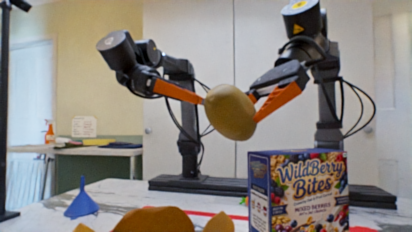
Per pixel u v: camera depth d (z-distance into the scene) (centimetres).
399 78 155.3
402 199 69.4
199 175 84.8
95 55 215.1
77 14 222.6
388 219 54.4
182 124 81.4
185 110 80.4
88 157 213.3
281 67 35.9
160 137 134.1
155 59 50.2
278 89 32.5
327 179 31.1
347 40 109.0
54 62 226.7
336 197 31.5
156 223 32.7
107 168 207.2
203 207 63.8
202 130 127.2
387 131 156.1
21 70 252.0
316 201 30.3
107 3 213.4
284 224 28.4
